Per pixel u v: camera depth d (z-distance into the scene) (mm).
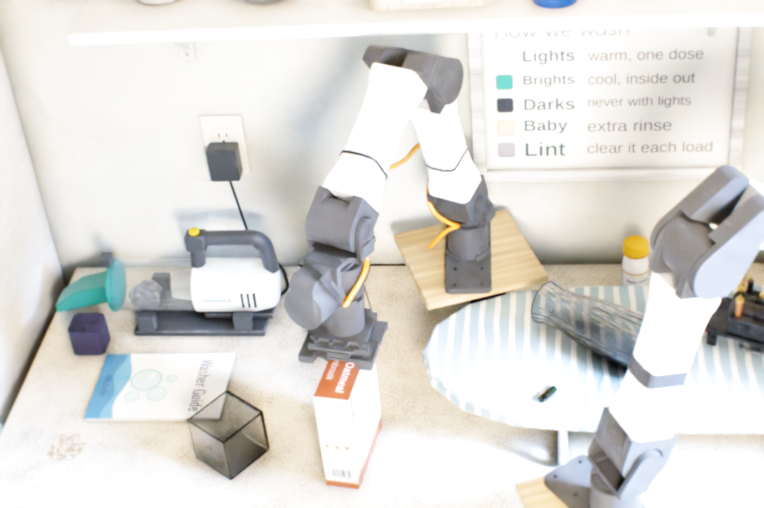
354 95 2090
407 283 2219
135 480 1896
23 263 2175
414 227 2230
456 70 1761
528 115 2068
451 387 1837
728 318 1835
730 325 1819
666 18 1720
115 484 1893
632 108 2042
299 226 2253
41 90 2142
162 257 2323
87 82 2124
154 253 2319
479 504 1805
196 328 2149
